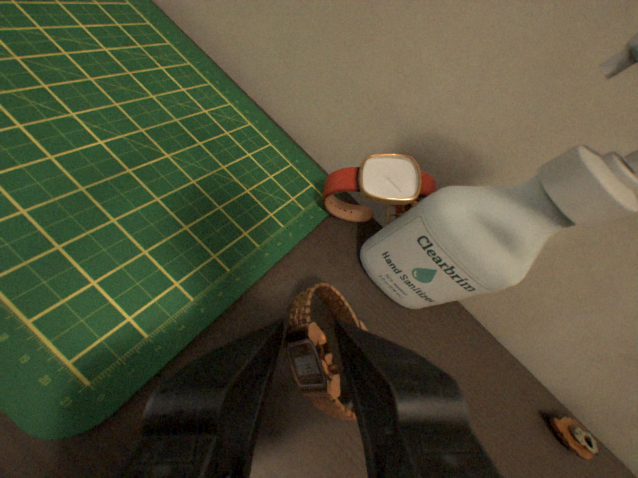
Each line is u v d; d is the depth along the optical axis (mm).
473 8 118
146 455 53
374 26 146
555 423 191
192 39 240
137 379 107
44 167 127
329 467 125
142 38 193
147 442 56
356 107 182
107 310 113
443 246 128
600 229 140
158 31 204
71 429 93
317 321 156
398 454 60
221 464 61
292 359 129
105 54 172
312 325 121
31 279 107
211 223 152
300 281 163
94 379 102
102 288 116
